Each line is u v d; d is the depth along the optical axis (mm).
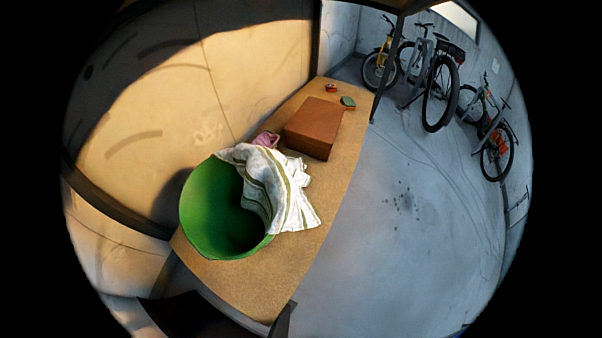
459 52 292
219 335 215
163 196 358
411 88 1535
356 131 635
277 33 495
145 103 212
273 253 370
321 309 405
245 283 314
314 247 380
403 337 205
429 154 854
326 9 670
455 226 526
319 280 484
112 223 156
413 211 628
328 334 322
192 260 331
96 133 92
